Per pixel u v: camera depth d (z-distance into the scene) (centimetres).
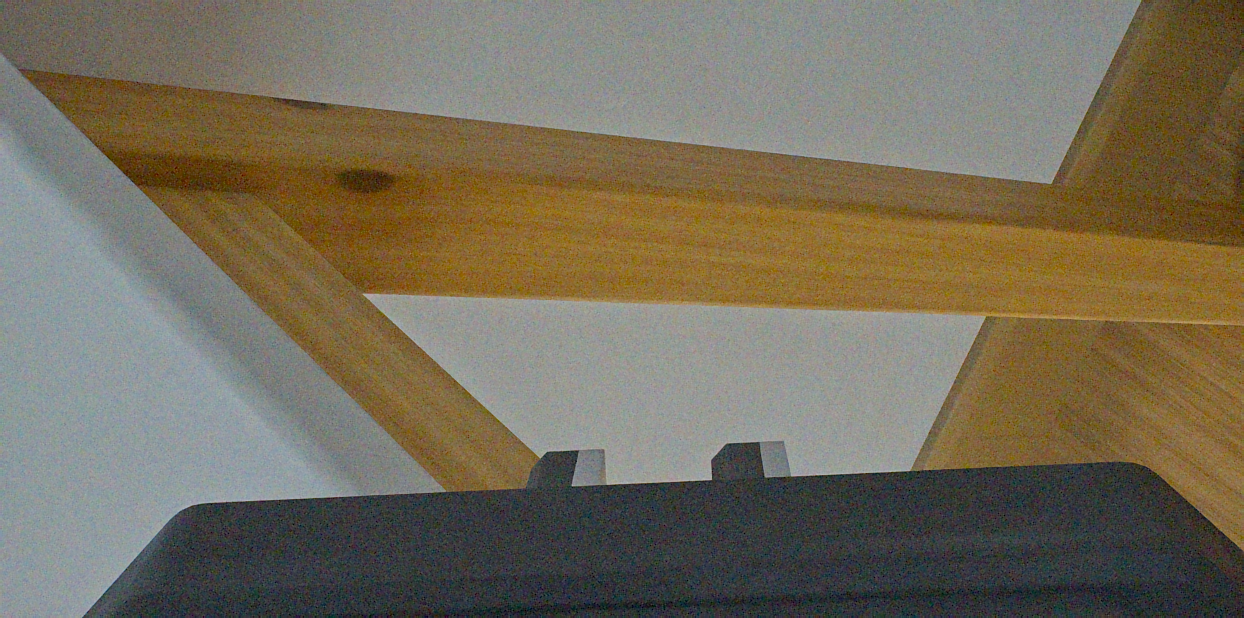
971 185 89.8
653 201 73.3
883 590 18.5
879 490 20.3
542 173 69.8
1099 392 114.5
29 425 47.1
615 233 72.9
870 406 107.0
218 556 19.6
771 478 20.7
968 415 110.8
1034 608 18.2
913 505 19.9
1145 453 112.5
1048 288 91.7
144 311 44.0
